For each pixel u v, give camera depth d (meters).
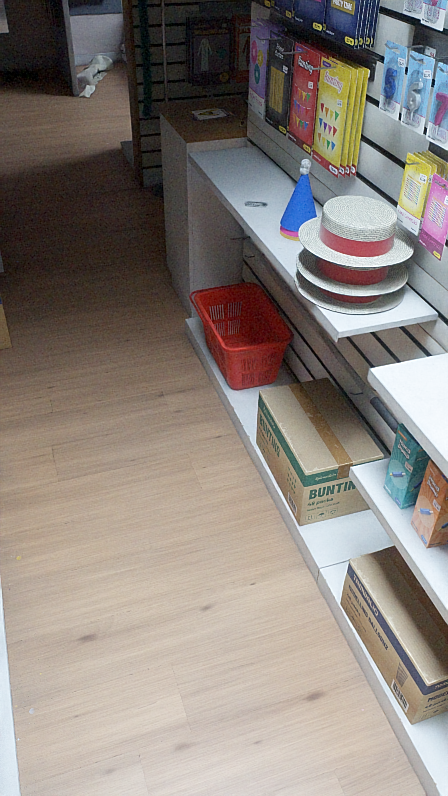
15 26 6.392
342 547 2.005
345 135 1.775
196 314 3.079
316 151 1.908
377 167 1.750
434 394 1.369
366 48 1.690
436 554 1.427
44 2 6.347
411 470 1.442
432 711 1.584
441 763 1.531
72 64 5.752
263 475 2.296
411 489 1.487
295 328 2.518
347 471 1.962
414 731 1.586
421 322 1.695
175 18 3.797
